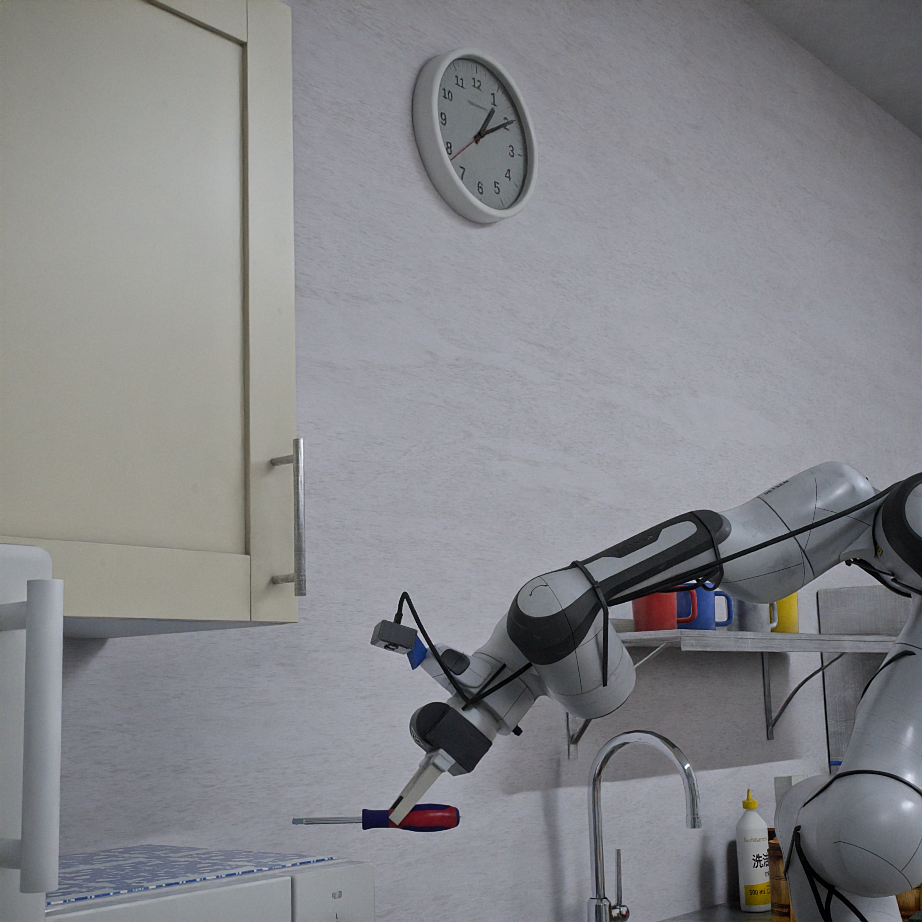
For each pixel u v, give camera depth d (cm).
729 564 145.5
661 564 143.7
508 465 239.7
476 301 238.4
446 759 148.2
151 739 173.4
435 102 228.8
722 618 292.3
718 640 227.9
